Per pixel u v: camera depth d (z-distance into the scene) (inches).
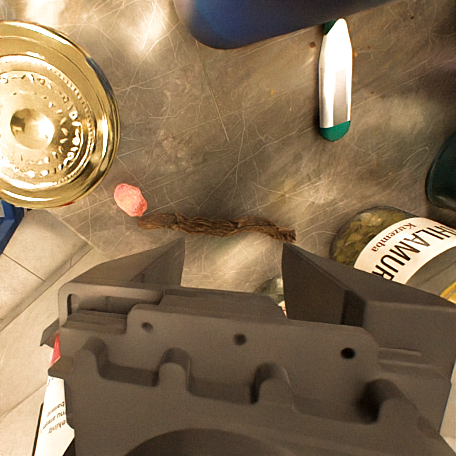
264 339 2.28
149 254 4.48
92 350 2.49
